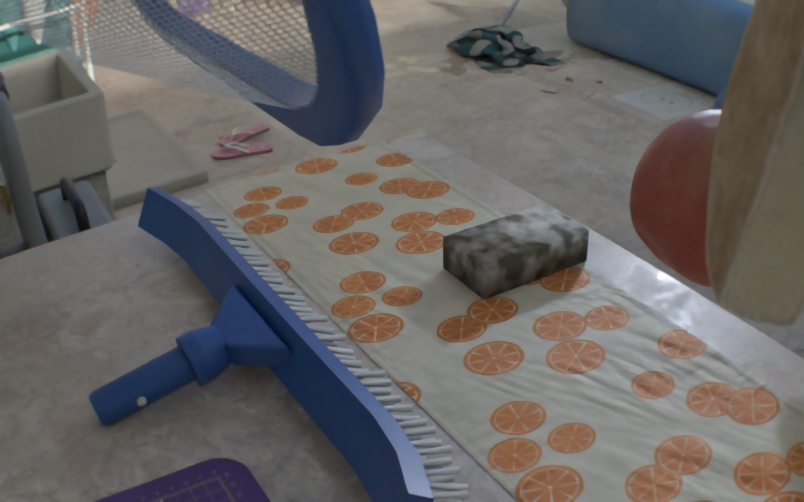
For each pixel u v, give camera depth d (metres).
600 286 0.699
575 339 0.637
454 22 4.784
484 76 3.910
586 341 0.634
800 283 0.219
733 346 0.620
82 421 0.568
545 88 3.752
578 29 4.233
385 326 0.661
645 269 0.721
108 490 0.510
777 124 0.206
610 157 3.085
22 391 0.597
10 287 0.729
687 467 0.512
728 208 0.233
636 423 0.552
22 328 0.670
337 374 0.527
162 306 0.695
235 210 0.840
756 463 0.509
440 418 0.566
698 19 3.528
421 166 0.913
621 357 0.615
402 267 0.735
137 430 0.561
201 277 0.692
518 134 3.288
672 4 3.641
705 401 0.567
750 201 0.216
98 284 0.728
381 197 0.852
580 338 0.638
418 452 0.480
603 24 4.063
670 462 0.518
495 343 0.637
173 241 0.734
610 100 3.612
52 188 2.024
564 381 0.595
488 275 0.678
